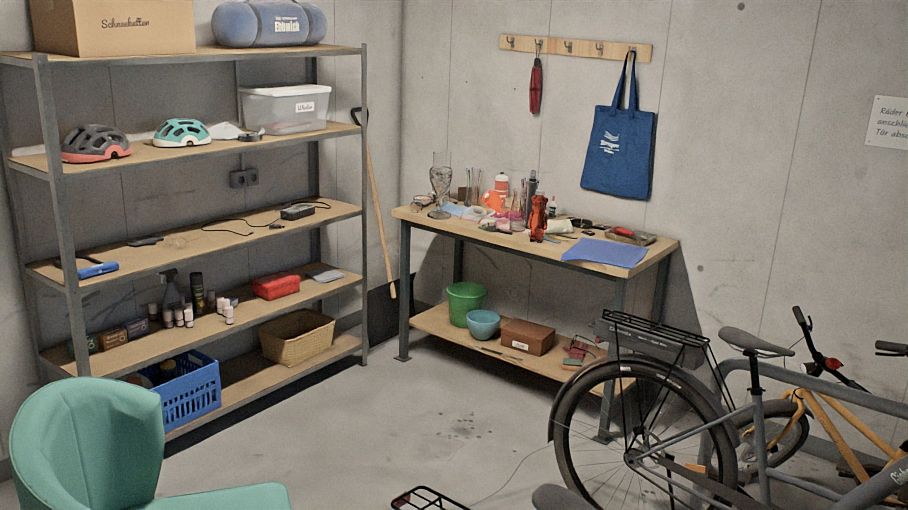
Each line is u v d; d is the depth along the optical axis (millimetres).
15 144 2746
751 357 2444
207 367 3236
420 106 4337
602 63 3587
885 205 2994
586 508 1590
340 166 4135
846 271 3144
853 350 3203
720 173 3369
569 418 2901
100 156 2685
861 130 2982
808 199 3167
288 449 3301
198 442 3323
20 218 2810
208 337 3180
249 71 3505
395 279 4765
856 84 2953
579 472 3227
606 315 2740
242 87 3360
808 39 3019
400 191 4597
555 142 3849
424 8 4150
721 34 3221
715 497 2584
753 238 3349
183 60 2787
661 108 3463
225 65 3392
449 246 4462
